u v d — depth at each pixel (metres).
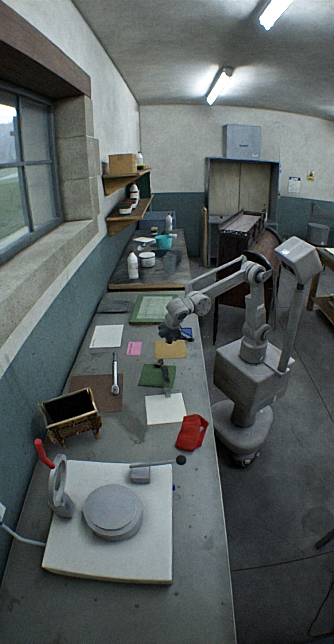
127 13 1.164
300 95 3.001
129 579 0.567
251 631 0.887
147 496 0.798
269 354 1.654
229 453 1.982
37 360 1.098
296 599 1.011
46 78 1.036
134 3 1.043
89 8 1.036
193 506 0.844
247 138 4.212
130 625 0.492
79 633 0.452
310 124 4.327
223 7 1.088
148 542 0.664
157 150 4.708
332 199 5.079
